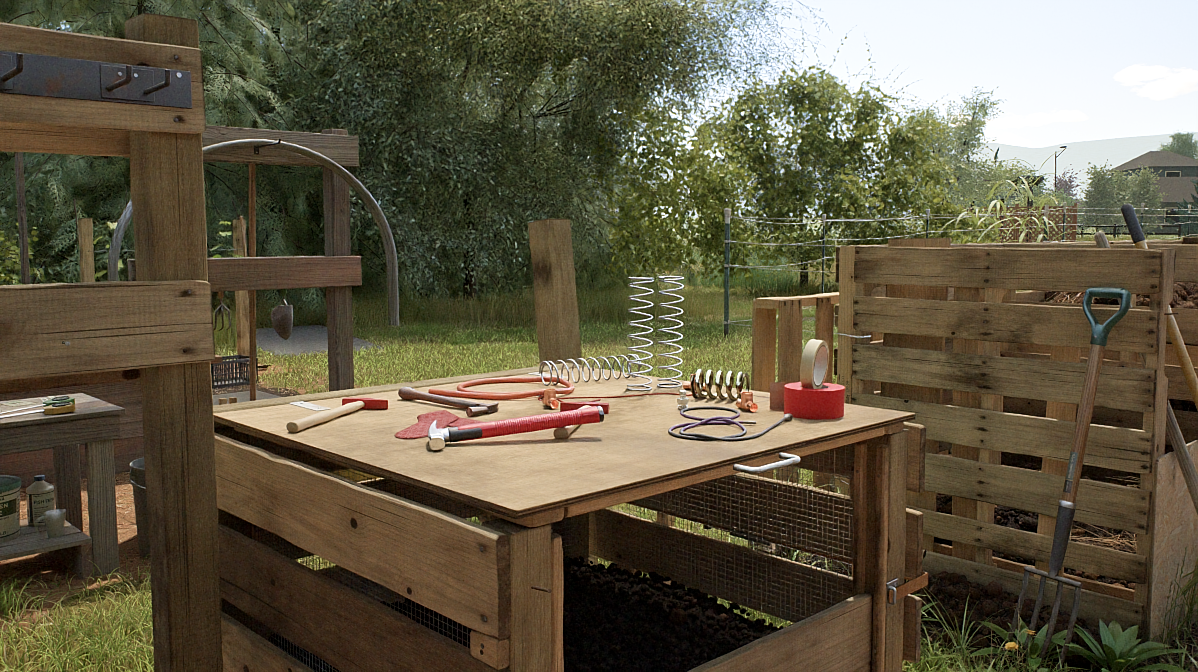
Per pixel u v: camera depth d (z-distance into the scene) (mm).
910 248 3433
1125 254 2936
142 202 1657
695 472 1522
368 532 1522
